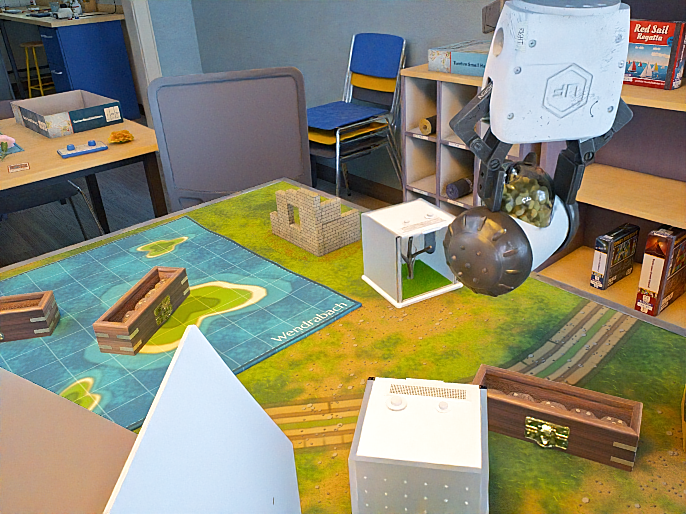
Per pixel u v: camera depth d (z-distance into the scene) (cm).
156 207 229.4
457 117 49.0
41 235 338.1
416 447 45.2
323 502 53.9
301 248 98.6
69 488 32.1
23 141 228.3
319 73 360.7
